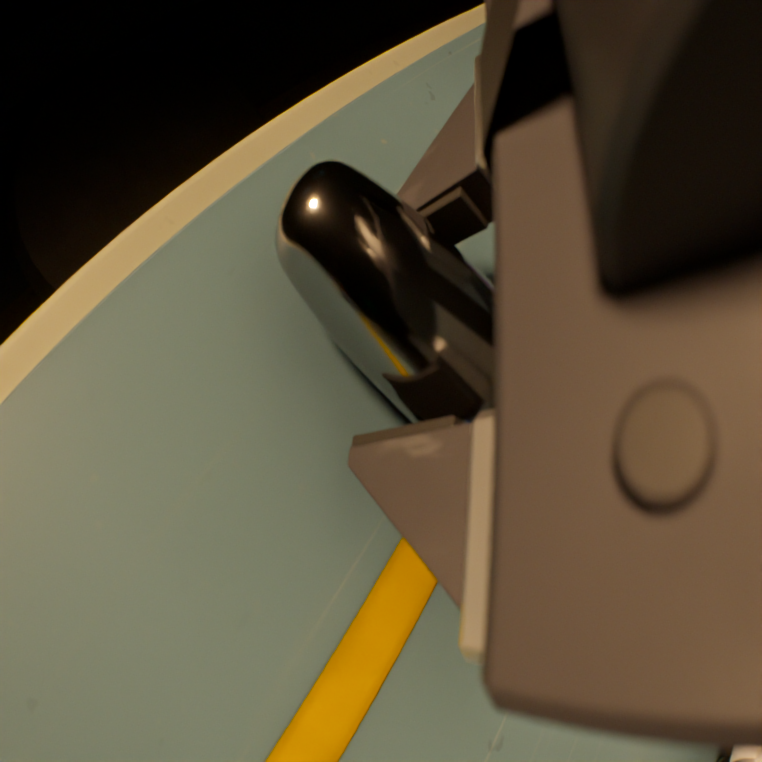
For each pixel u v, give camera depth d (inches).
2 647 2.11
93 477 2.68
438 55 5.73
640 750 4.19
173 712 2.51
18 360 2.70
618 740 4.07
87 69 14.87
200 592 2.82
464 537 2.29
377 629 3.29
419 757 3.14
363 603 3.31
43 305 2.90
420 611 3.48
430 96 5.35
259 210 3.81
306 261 2.81
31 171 12.94
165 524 2.83
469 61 6.06
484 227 3.42
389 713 3.15
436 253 2.91
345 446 3.60
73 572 2.46
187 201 3.64
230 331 3.41
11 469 2.42
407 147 4.87
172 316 3.23
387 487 2.87
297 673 2.95
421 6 60.79
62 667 2.27
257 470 3.23
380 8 55.90
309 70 46.39
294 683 2.92
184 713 2.54
